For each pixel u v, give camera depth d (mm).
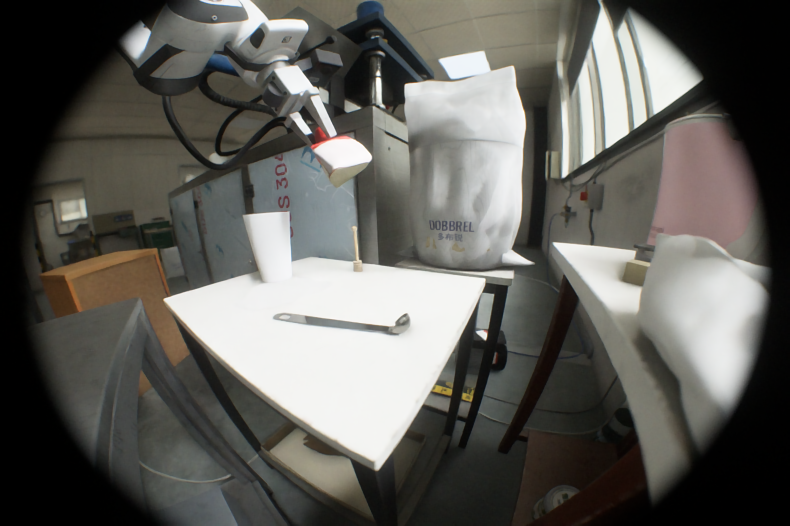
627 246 786
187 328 256
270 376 175
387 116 486
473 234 413
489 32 1570
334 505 360
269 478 491
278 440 523
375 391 164
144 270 817
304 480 397
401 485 405
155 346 255
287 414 145
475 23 1455
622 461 82
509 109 340
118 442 73
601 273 219
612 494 70
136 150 3058
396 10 1339
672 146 164
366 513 341
